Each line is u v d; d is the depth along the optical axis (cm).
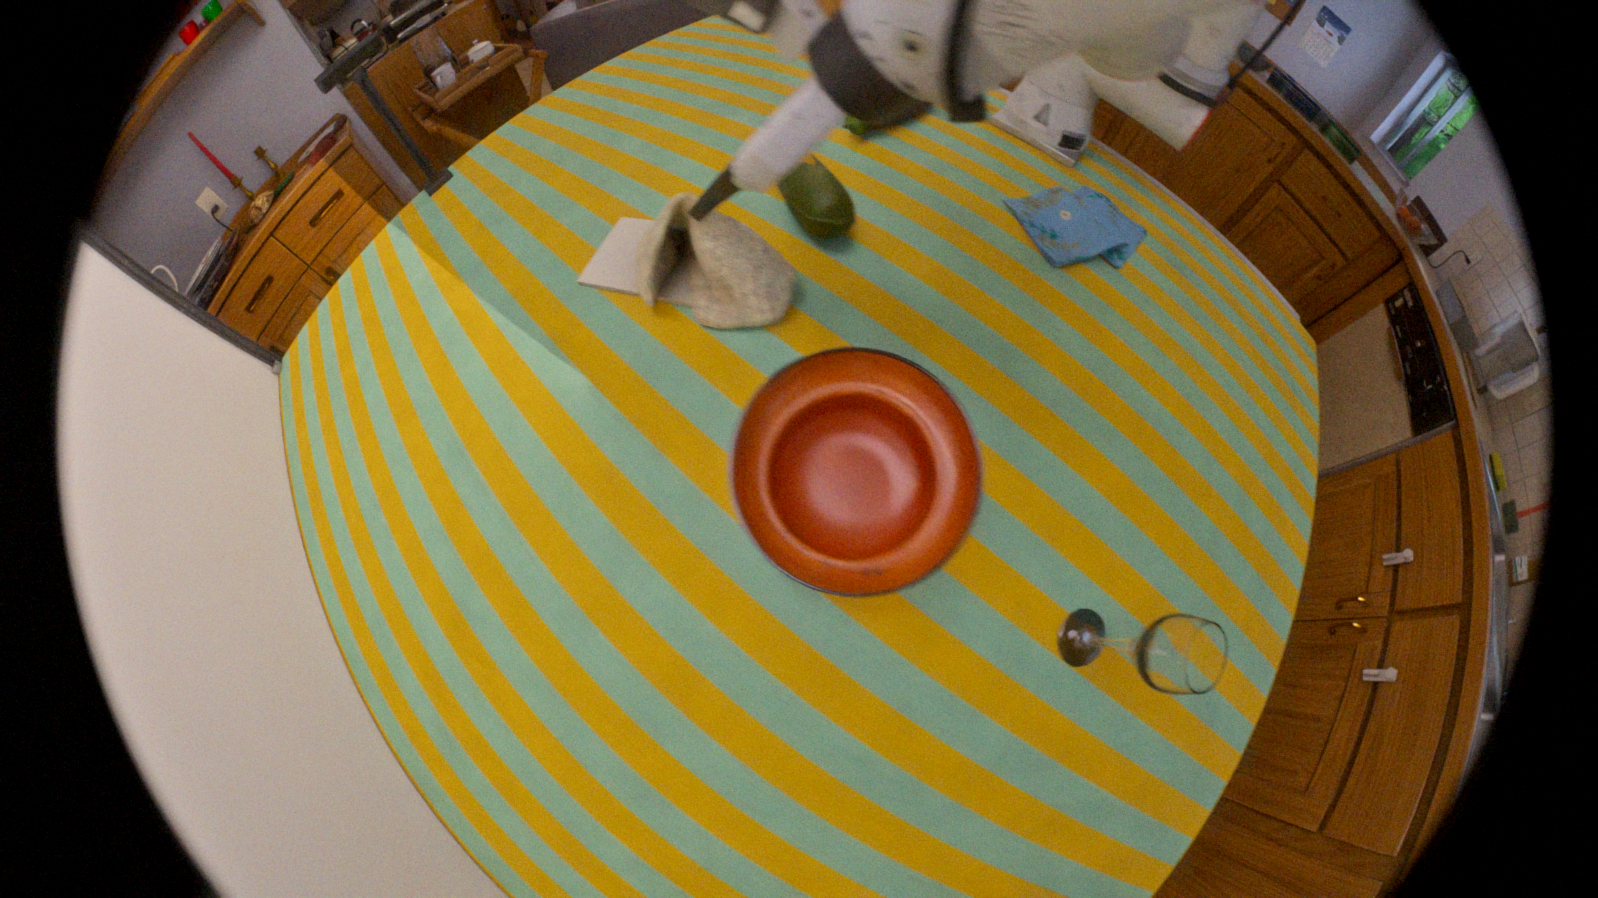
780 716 25.6
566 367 35.1
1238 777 35.3
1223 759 20.3
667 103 51.5
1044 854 19.9
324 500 30.2
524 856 19.4
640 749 24.3
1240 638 24.7
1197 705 23.1
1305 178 53.6
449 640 26.3
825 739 24.9
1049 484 31.0
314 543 28.3
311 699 16.8
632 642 27.3
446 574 28.4
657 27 96.8
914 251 39.2
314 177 45.9
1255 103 52.6
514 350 36.0
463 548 29.3
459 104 95.1
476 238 42.7
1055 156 46.2
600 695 25.7
